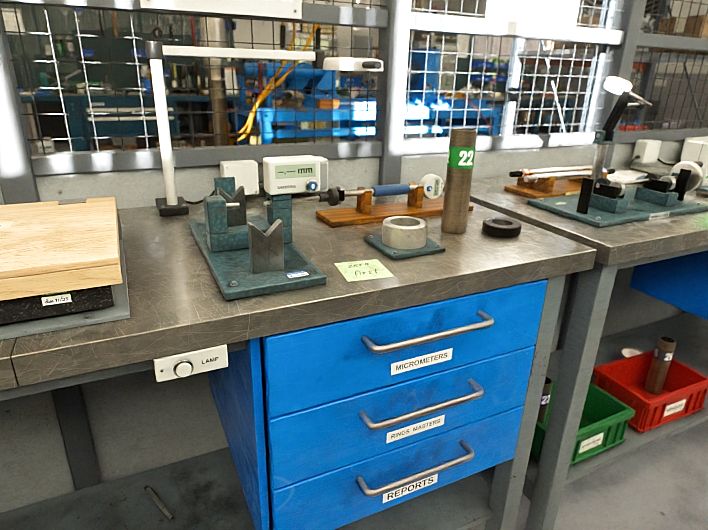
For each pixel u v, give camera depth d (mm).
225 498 1183
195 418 1365
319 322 681
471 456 886
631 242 939
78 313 602
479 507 1178
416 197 1076
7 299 542
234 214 909
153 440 1331
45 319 586
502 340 875
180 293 676
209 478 1239
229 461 1295
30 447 1189
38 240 622
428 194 1094
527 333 899
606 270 980
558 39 1443
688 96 7966
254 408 714
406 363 788
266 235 705
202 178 1147
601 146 1200
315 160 802
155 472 1253
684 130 1850
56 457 1227
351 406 769
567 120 7217
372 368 761
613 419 1313
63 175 1021
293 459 755
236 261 756
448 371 841
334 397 747
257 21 8179
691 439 1692
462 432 917
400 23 1205
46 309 575
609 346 1900
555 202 1166
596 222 1027
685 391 1441
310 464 774
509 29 1350
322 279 711
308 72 3327
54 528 1094
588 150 1679
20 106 958
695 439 1693
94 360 561
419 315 765
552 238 949
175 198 1035
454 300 788
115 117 4642
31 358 530
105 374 608
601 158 1209
